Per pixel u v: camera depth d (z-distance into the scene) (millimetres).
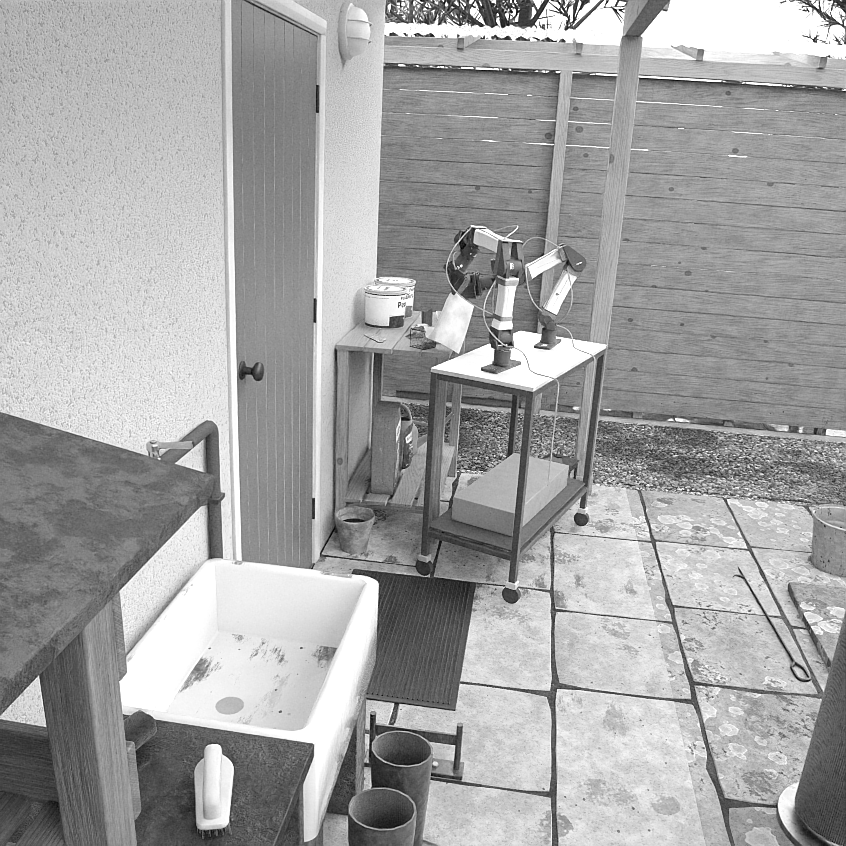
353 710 1797
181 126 1757
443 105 4954
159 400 1785
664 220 4982
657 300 5139
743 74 4615
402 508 3592
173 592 1954
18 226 1230
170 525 640
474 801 2159
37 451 684
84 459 692
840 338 5049
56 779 737
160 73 1634
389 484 3600
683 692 2649
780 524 3935
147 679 1693
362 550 3458
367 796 1665
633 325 5209
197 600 1938
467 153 5023
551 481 3481
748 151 4789
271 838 1222
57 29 1271
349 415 3791
